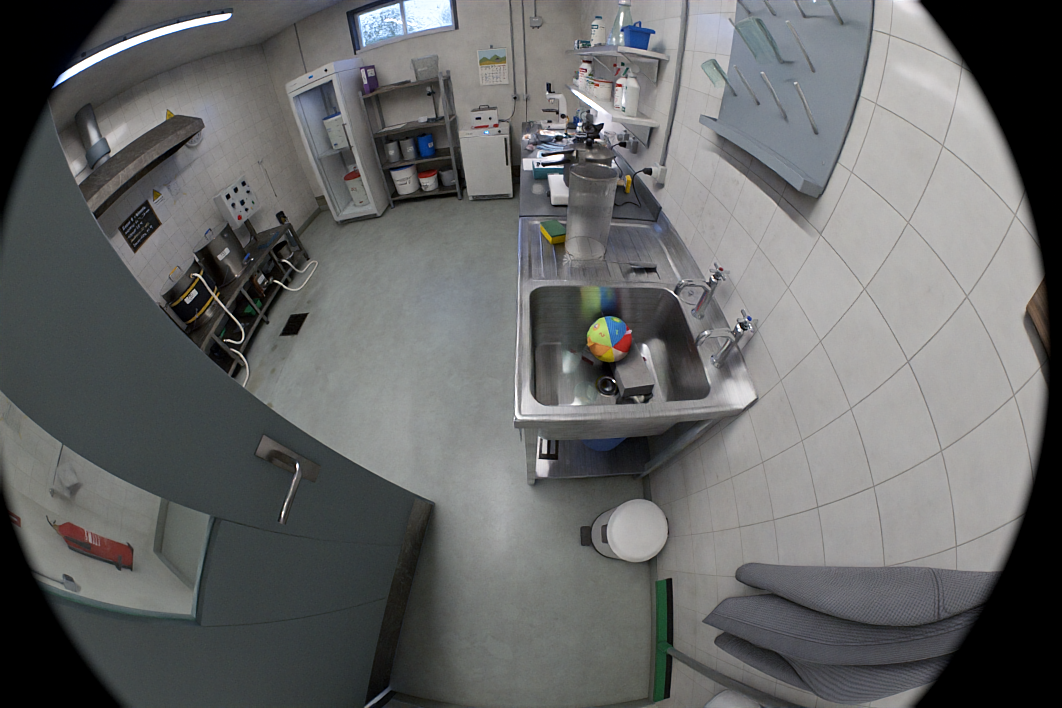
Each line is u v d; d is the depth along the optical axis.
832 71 0.157
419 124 2.438
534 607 1.047
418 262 2.489
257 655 0.245
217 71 1.009
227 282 1.807
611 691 0.736
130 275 0.147
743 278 0.645
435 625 0.990
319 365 1.889
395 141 2.635
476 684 0.801
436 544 1.237
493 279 2.291
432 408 1.676
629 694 0.709
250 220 2.236
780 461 0.486
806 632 0.163
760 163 0.481
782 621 0.226
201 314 1.497
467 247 2.570
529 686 0.793
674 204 0.992
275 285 2.300
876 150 0.160
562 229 1.049
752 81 0.378
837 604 0.139
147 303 0.181
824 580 0.208
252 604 0.298
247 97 1.570
